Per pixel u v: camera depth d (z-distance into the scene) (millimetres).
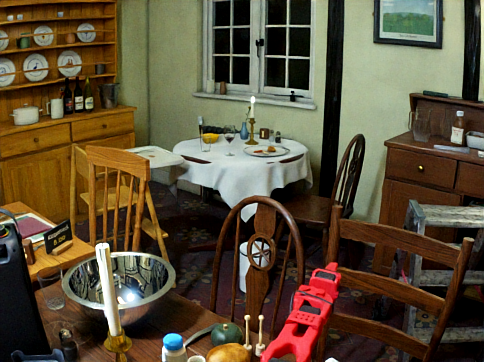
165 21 3958
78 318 1035
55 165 3188
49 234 1336
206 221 3577
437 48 2475
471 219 1650
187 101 4011
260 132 3086
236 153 2693
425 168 2255
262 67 3501
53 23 3290
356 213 3167
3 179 2846
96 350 919
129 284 1132
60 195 3275
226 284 2637
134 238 1772
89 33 3578
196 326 1037
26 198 3033
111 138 3559
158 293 951
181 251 3051
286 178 2592
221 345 875
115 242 1897
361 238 1150
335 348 2035
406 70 2669
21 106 3253
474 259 1888
